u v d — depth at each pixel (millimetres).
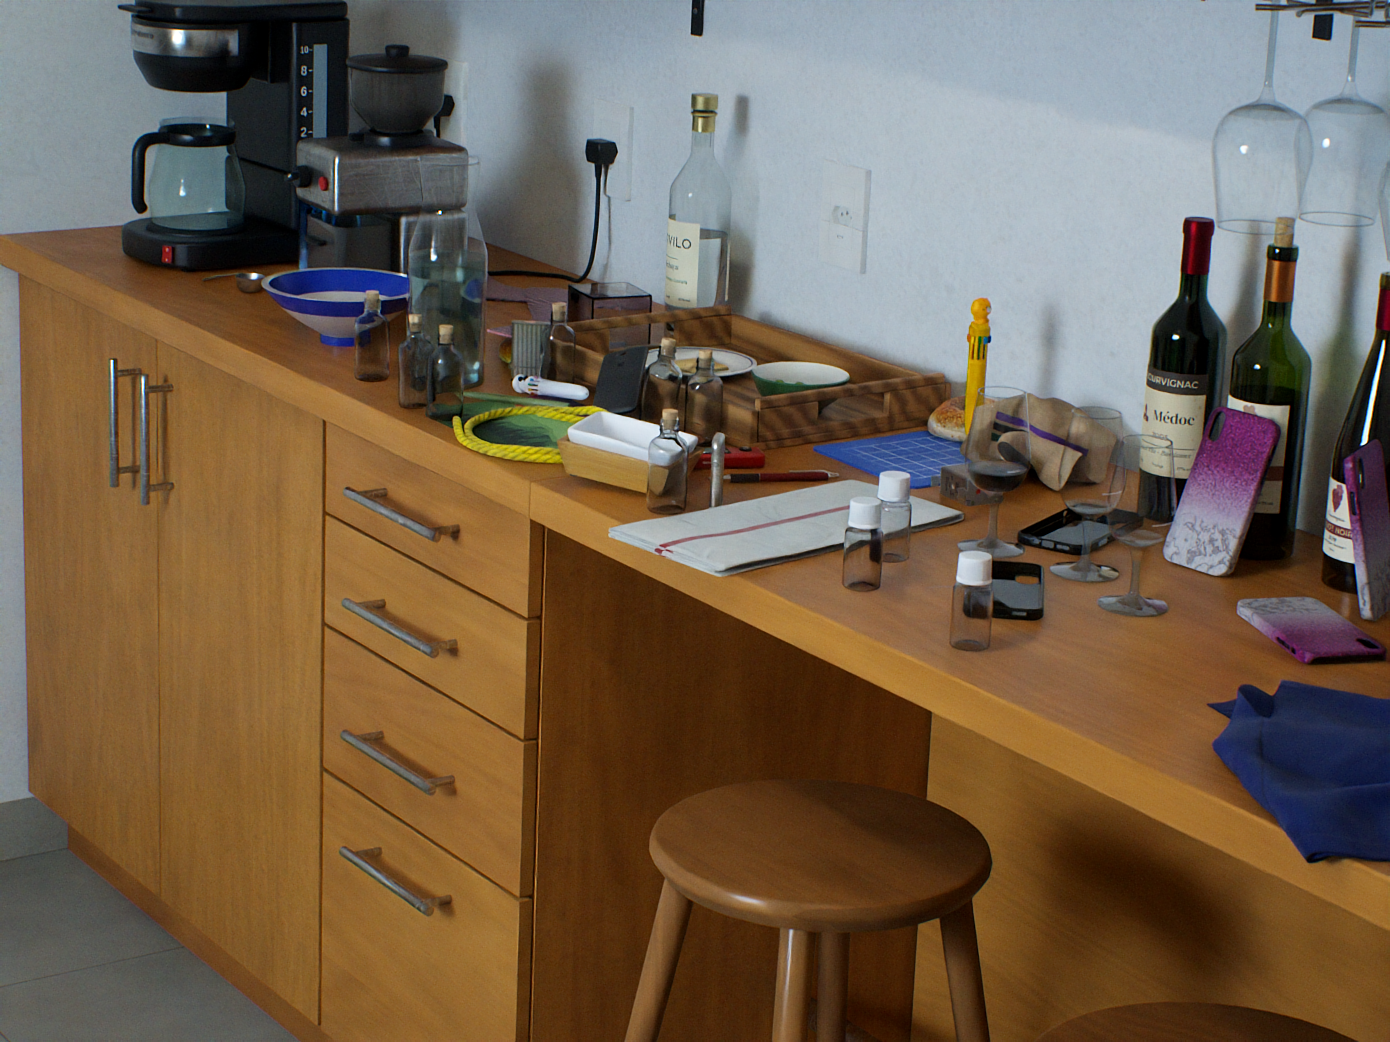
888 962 3632
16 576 4361
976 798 3514
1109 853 3333
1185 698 2550
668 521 2955
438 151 3807
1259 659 2657
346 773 3600
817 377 3432
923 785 3591
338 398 3433
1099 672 2606
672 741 3361
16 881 4393
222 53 3961
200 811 3957
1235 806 2317
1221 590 2848
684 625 3329
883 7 3509
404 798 3487
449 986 3454
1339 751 2385
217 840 3925
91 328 4053
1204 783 2360
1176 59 3127
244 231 4085
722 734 3399
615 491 3088
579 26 4041
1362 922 3031
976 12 3376
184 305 3829
